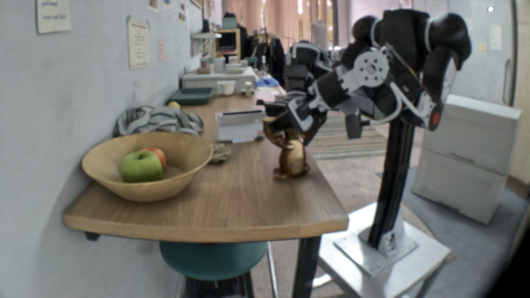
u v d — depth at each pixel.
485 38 1.791
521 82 1.390
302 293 0.456
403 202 1.767
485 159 1.289
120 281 0.558
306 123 0.429
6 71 0.284
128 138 0.599
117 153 0.562
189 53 1.860
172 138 0.615
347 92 0.418
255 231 0.383
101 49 0.594
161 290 0.861
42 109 0.370
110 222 0.384
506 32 1.496
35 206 0.322
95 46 0.563
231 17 3.461
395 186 0.726
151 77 0.997
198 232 0.383
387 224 0.767
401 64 0.403
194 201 0.457
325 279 1.049
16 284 0.227
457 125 1.512
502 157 1.162
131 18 0.785
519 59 1.395
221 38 4.384
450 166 1.560
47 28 0.376
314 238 0.426
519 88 1.417
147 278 0.748
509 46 1.482
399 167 0.712
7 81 0.287
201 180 0.533
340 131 3.479
